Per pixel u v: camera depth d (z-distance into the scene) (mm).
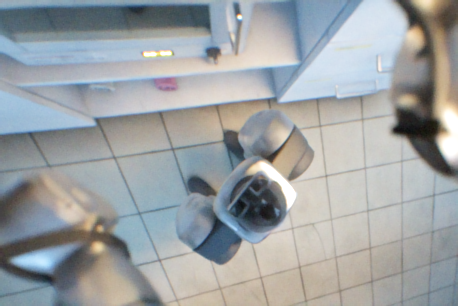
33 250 189
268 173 444
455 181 183
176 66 587
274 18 606
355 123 1181
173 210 1097
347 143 1204
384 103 1185
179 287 1225
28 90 570
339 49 554
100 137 942
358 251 1439
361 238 1414
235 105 1023
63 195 197
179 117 986
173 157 1027
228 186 441
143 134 973
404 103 151
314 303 1482
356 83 888
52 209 193
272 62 635
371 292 1573
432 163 186
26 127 766
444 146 144
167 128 987
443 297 1775
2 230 188
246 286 1323
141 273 223
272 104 1058
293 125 491
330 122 1148
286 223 1262
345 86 903
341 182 1265
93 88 783
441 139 143
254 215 414
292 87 791
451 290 1772
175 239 1142
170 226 1116
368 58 649
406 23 159
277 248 1296
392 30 512
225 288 1294
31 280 210
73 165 950
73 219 201
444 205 1493
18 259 197
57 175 210
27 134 889
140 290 200
